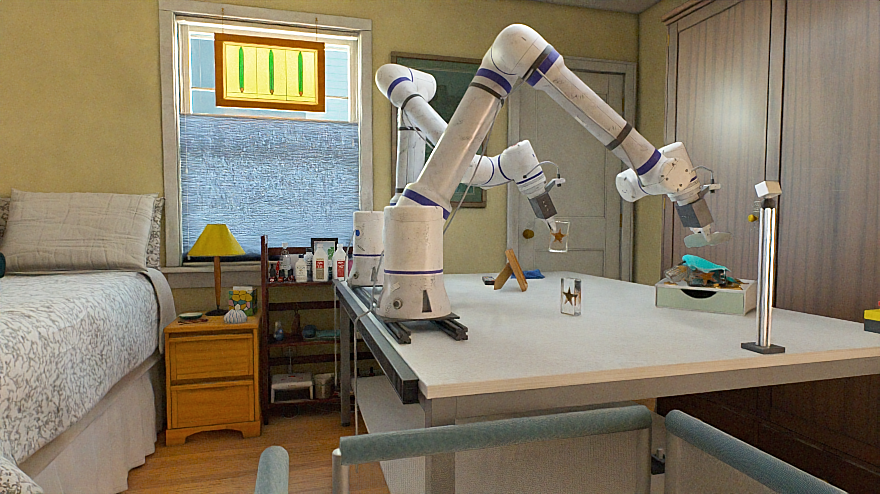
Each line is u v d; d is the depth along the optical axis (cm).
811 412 173.5
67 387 144.0
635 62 350.7
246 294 268.0
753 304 165.2
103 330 172.6
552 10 335.1
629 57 351.9
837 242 164.3
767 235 111.0
